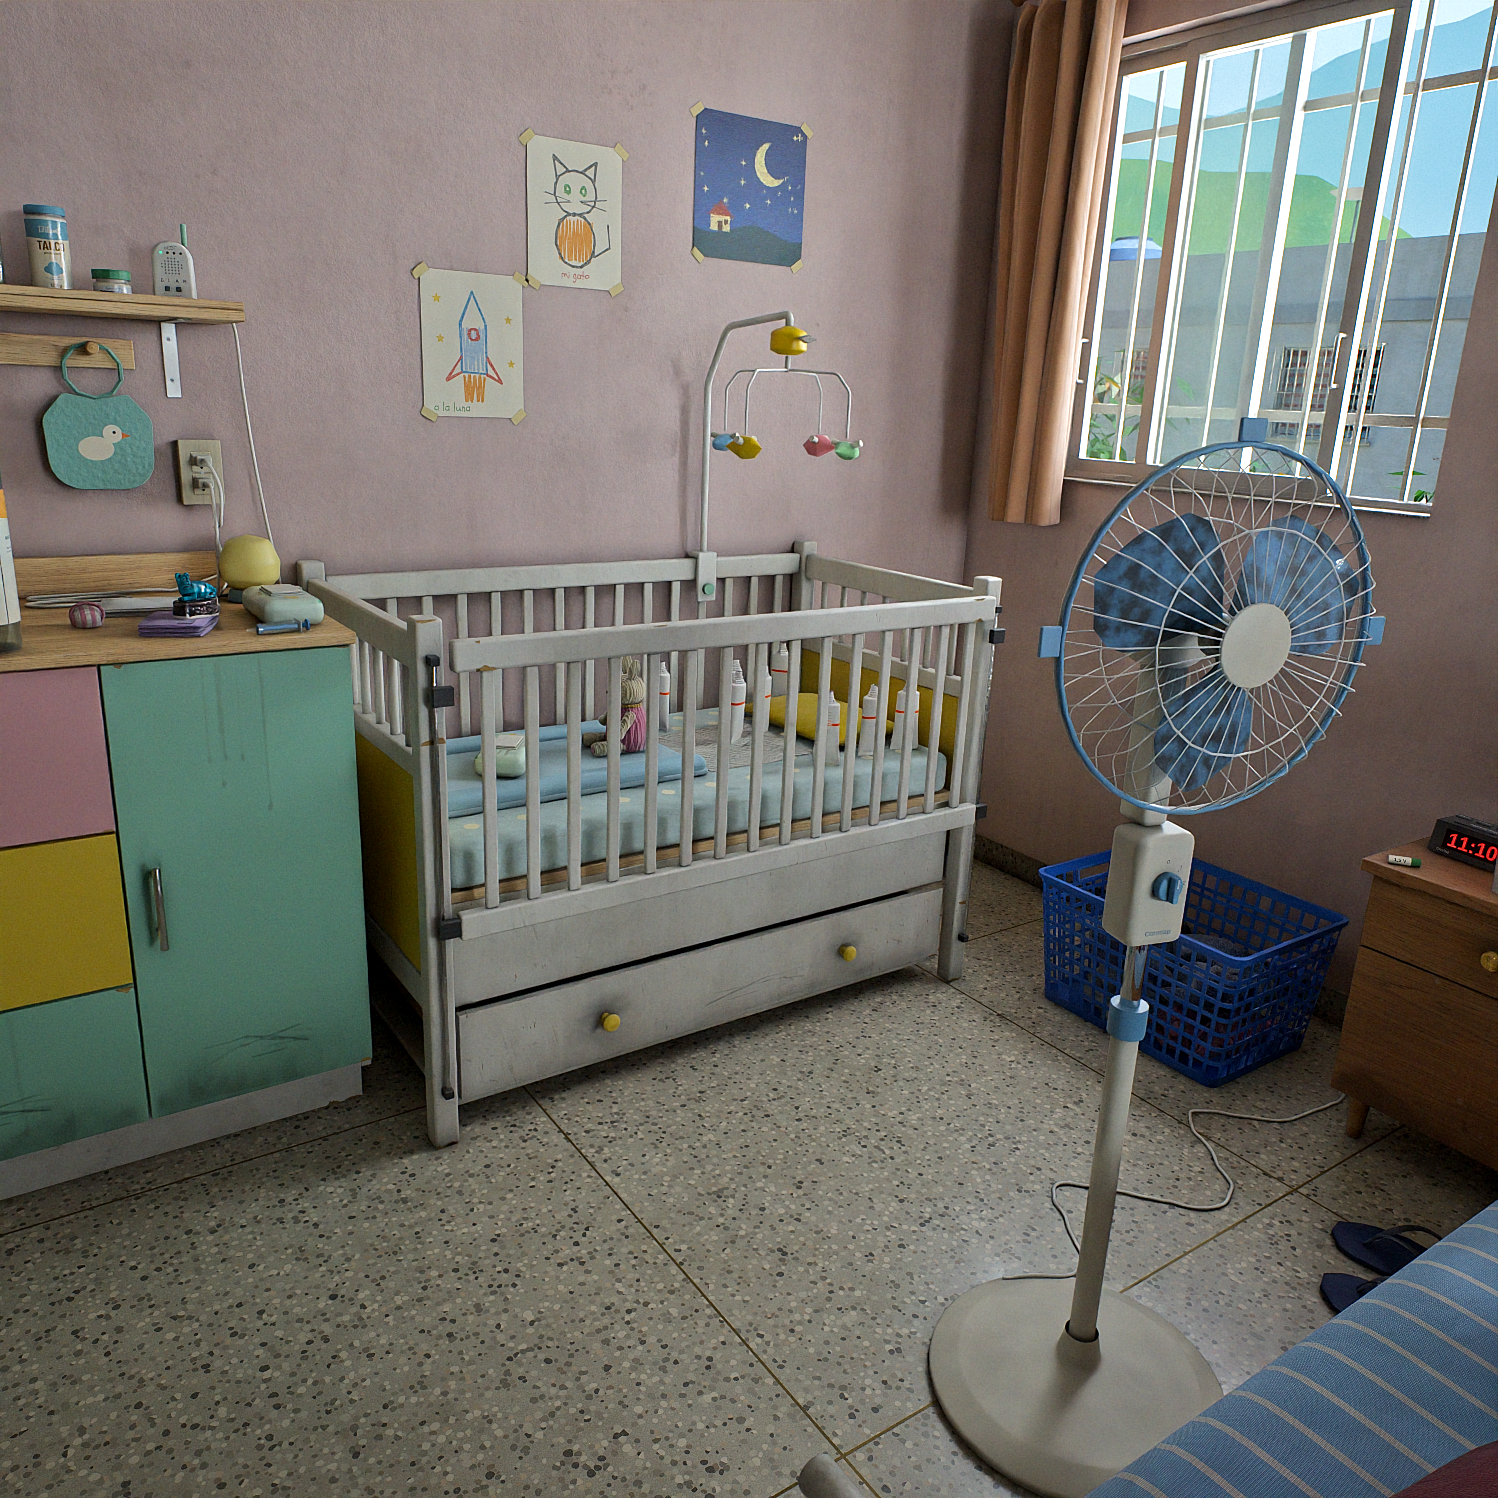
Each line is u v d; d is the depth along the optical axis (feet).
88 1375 5.138
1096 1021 8.396
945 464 10.604
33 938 5.805
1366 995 6.888
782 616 7.034
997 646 10.835
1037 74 9.073
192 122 6.723
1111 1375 5.172
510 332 8.058
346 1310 5.557
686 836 7.071
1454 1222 6.500
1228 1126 7.289
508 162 7.771
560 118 7.889
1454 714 7.623
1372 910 6.793
